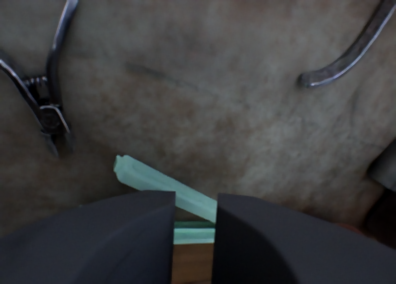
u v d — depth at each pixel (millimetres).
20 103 86
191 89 106
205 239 142
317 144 155
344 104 145
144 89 99
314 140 152
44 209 113
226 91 113
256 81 115
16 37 77
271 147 142
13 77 76
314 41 115
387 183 177
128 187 122
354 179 195
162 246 57
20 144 94
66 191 111
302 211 193
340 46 123
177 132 116
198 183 137
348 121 154
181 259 171
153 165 121
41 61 82
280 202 176
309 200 188
